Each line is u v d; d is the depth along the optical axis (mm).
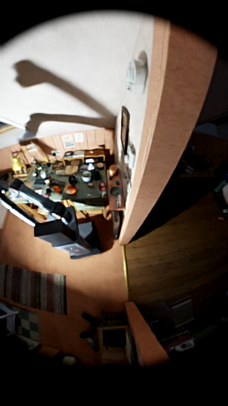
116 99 700
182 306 1065
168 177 430
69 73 386
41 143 1441
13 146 1374
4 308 856
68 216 1002
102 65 360
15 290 1186
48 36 151
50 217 1076
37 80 373
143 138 347
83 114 917
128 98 501
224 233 1659
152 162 362
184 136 277
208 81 140
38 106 628
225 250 1461
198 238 1691
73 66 342
